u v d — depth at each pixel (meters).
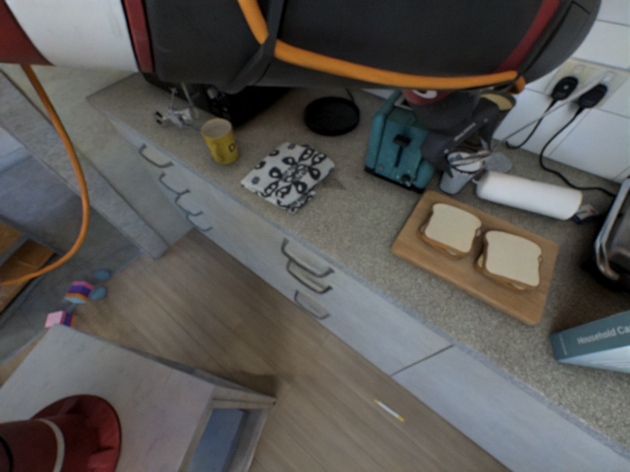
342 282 0.749
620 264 0.518
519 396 0.571
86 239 1.776
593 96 0.595
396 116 0.597
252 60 0.097
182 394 0.536
